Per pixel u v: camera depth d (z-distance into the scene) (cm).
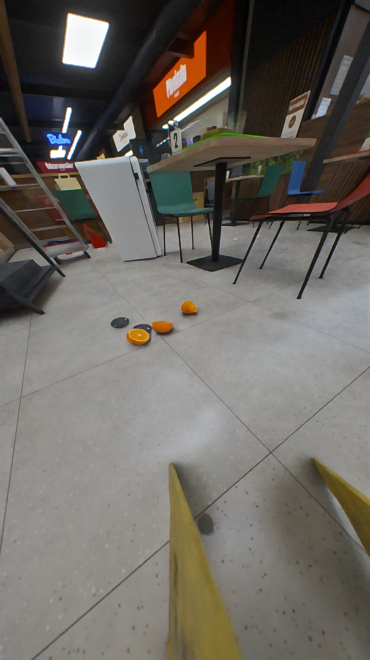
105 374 58.4
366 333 62.1
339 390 46.2
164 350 65.0
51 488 35.5
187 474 35.2
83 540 29.5
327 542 27.0
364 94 259.2
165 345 67.2
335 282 95.4
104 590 25.4
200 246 194.3
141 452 39.1
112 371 59.1
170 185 129.9
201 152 65.4
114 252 212.0
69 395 53.0
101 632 22.9
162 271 137.9
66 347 72.0
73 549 28.8
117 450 39.9
